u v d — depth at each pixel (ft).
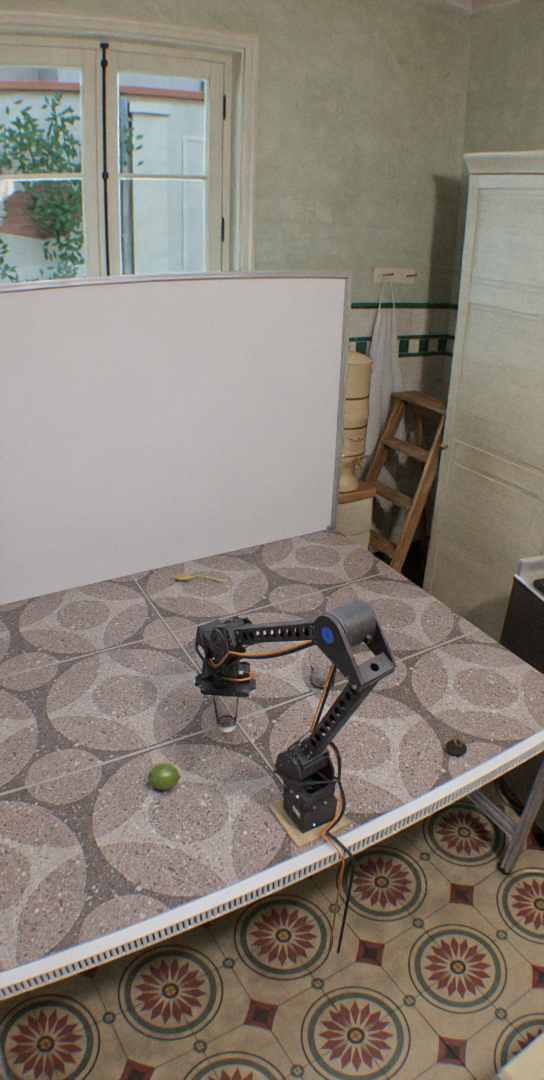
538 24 7.881
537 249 7.409
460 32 8.859
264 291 6.784
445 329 11.446
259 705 5.507
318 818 4.254
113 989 5.435
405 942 6.024
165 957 5.802
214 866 4.007
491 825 7.428
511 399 8.451
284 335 7.148
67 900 3.681
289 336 7.185
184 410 6.935
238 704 5.509
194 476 7.354
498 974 5.639
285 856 4.103
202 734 5.156
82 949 3.391
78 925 3.527
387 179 9.477
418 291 10.776
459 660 6.146
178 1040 5.022
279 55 7.692
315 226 9.220
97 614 6.687
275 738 5.146
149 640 6.310
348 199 9.293
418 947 5.966
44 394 6.072
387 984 5.596
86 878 3.846
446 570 10.432
